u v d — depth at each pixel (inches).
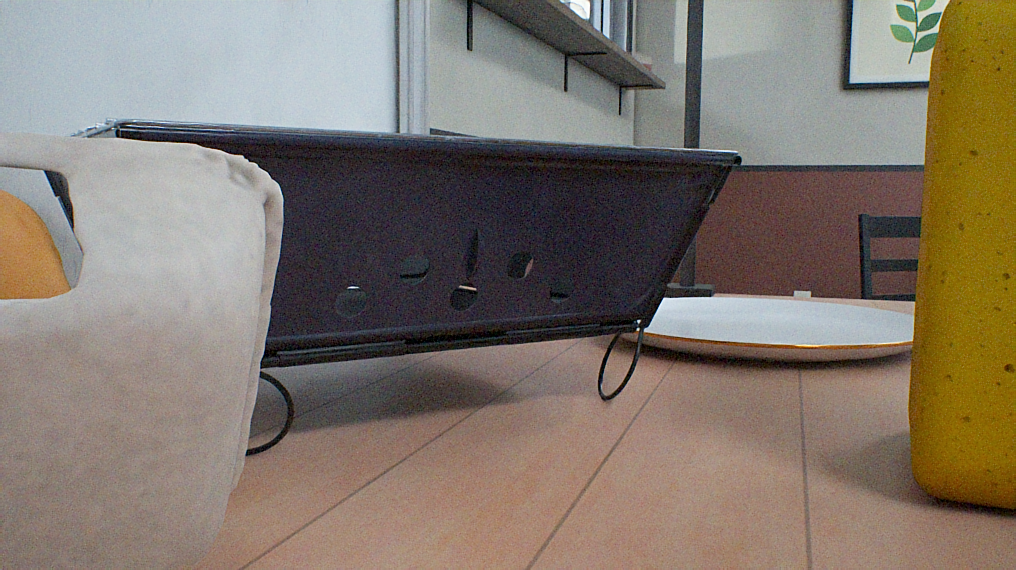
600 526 12.05
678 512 12.61
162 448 6.14
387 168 14.46
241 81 32.00
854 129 148.09
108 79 26.14
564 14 90.19
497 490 13.48
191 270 5.73
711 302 32.75
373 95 42.36
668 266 18.81
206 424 6.25
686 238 18.71
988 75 11.73
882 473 14.50
